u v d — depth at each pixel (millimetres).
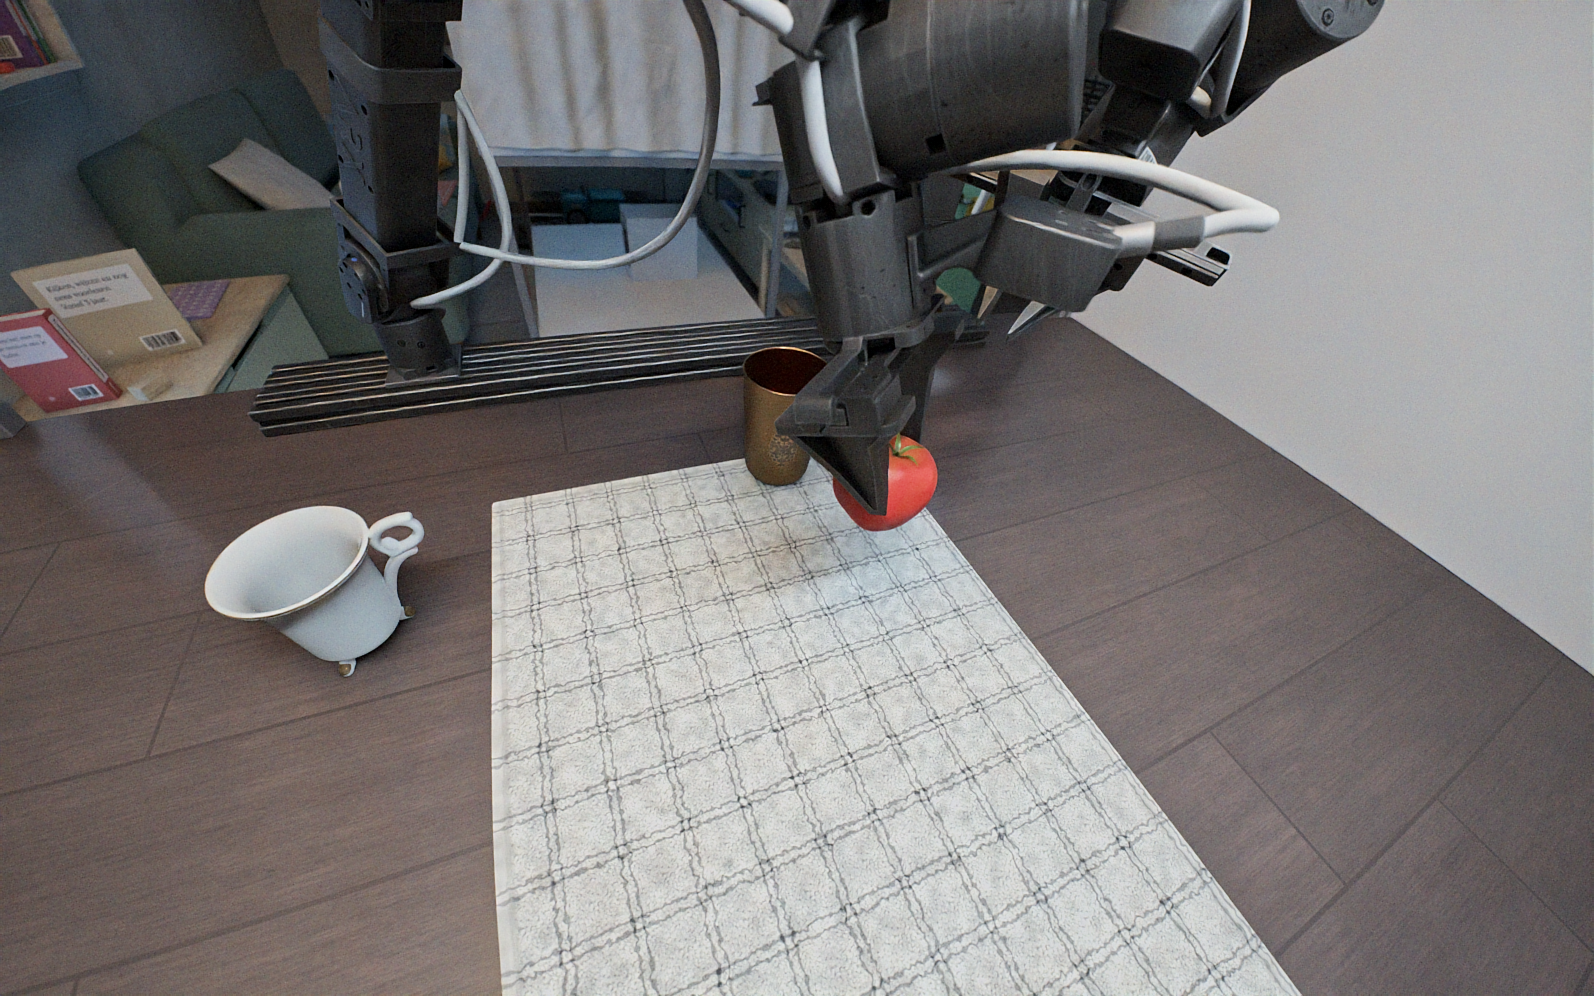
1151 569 464
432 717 304
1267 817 316
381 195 337
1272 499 565
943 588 416
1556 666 433
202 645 315
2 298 949
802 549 429
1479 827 321
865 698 342
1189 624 423
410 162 333
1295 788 331
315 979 215
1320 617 445
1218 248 256
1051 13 132
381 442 469
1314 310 576
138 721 278
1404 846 309
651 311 1975
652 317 1941
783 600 391
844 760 312
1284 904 281
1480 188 438
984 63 145
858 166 180
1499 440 462
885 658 365
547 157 1383
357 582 285
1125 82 232
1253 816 316
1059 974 247
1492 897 290
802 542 434
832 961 243
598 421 526
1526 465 449
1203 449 623
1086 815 303
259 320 1257
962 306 2315
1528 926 279
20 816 235
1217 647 409
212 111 1445
